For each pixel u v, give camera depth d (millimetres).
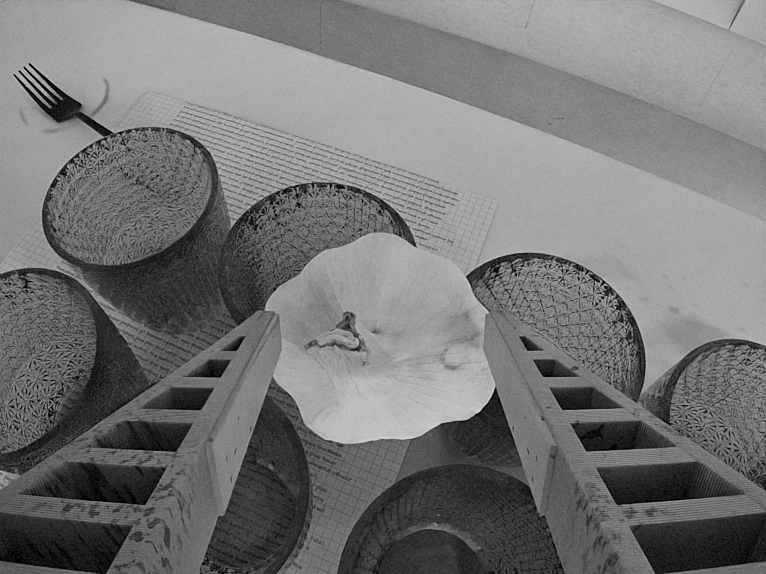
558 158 402
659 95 560
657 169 643
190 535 65
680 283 352
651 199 387
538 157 401
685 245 368
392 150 398
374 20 655
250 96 421
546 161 400
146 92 419
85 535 57
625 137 630
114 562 50
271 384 306
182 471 65
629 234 370
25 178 374
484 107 686
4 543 57
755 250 369
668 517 57
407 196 376
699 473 66
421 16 612
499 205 377
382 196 375
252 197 370
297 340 126
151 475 67
